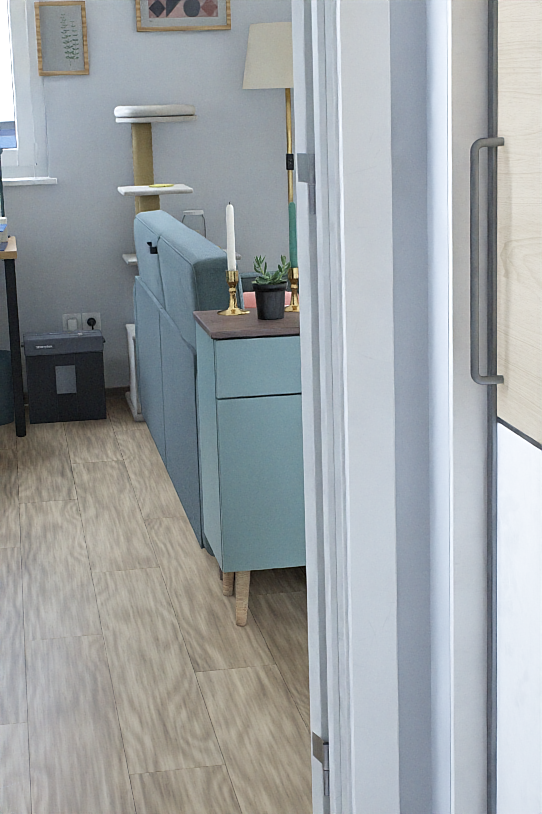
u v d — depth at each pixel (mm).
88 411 6095
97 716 3195
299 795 2810
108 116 6266
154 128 6310
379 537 2192
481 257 2024
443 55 1991
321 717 2434
